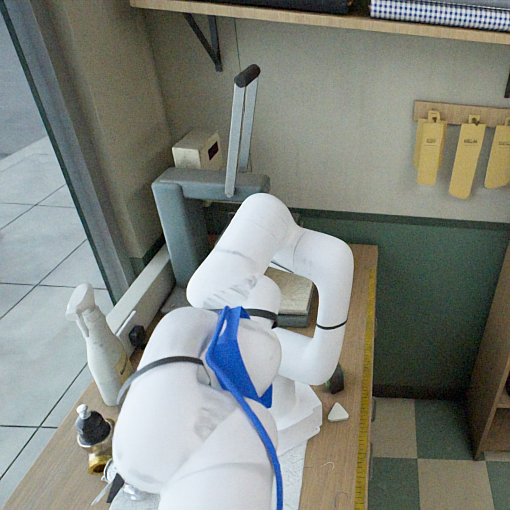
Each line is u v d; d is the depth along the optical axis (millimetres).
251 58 1217
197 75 1240
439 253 1613
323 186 1447
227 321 420
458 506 1702
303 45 1201
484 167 1419
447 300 1746
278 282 1219
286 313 1135
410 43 1203
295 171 1414
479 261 1637
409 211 1508
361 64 1232
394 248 1596
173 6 968
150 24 1164
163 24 1165
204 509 279
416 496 1718
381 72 1245
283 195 1463
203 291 567
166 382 328
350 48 1208
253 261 603
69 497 782
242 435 331
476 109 1294
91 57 950
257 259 609
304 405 897
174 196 1050
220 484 294
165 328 381
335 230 1546
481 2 990
